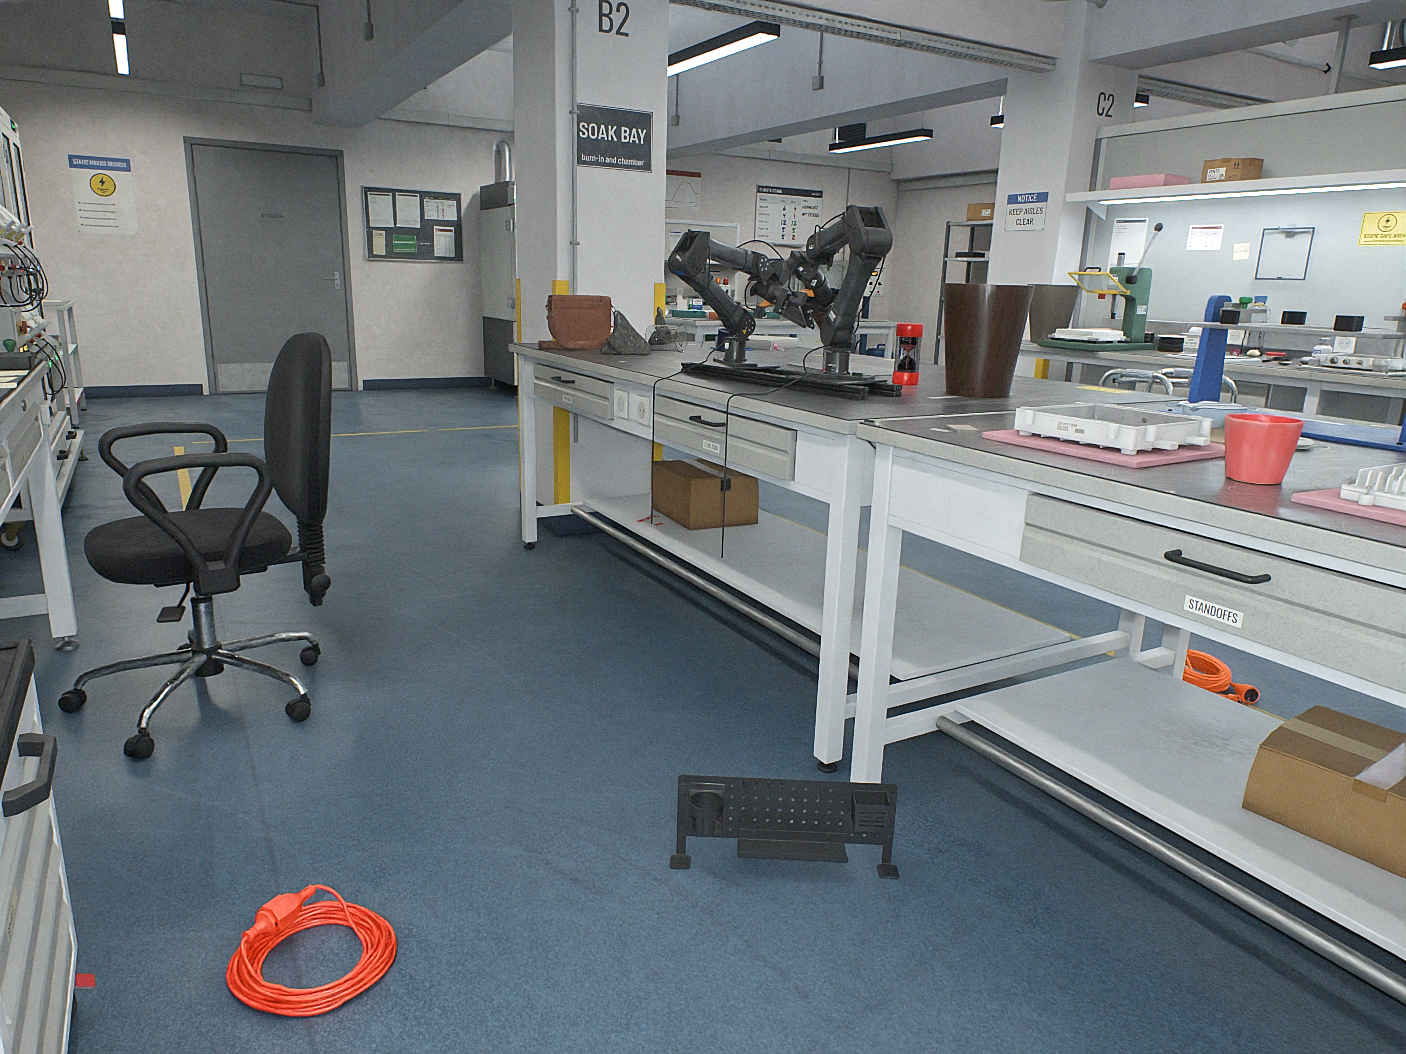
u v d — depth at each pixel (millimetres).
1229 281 4630
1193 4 4530
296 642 2901
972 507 1727
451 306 9119
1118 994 1556
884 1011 1504
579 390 3257
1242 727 2105
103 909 1684
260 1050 1392
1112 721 2115
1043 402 2364
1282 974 1614
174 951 1587
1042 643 2583
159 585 2304
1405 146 3933
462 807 2038
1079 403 1862
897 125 11137
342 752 2253
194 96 7658
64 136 7343
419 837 1926
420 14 4927
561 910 1719
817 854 1809
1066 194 5077
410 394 8696
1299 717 1842
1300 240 4327
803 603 2825
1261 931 1721
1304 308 4341
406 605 3249
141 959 1566
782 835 1871
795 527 3692
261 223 8153
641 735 2382
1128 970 1612
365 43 6096
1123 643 2703
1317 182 3992
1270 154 4403
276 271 8298
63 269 7536
